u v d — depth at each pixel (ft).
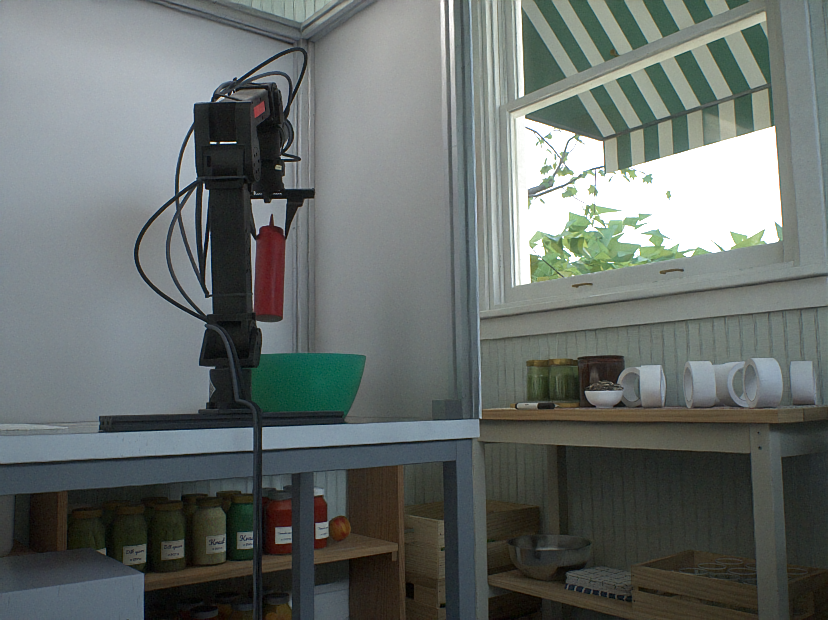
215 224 3.777
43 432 3.328
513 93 9.826
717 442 5.541
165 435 3.427
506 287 9.512
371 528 8.100
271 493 7.289
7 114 4.965
